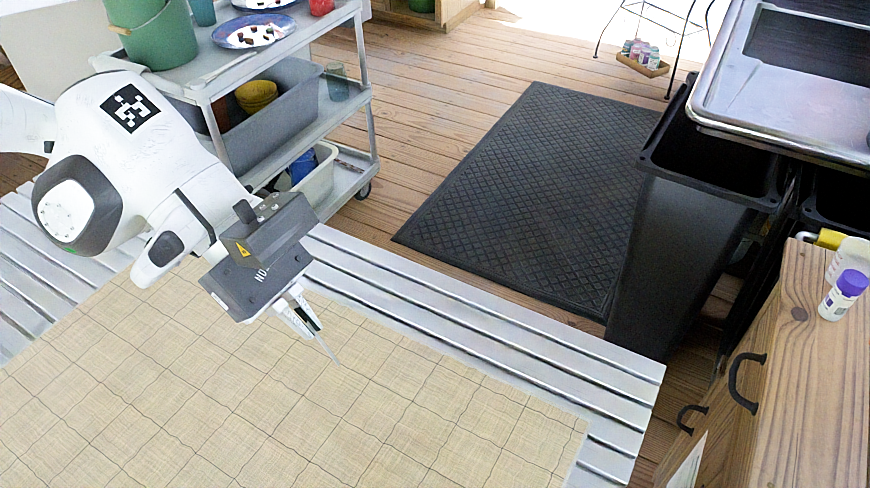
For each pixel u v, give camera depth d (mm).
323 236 978
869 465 598
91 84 446
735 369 796
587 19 3701
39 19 1769
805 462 605
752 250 2086
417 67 3244
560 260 2070
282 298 521
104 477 668
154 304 873
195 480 664
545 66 3207
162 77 1478
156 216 472
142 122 455
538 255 2092
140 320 849
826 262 827
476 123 2778
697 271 1285
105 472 673
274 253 428
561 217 2243
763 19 1697
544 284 1986
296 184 2073
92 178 459
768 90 1277
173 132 471
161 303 874
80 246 486
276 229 428
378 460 680
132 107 453
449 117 2826
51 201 468
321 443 698
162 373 778
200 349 807
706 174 1626
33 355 804
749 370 882
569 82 3063
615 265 2043
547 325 824
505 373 767
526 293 1958
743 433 768
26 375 779
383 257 937
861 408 649
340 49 3448
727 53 1406
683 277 1321
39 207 474
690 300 1356
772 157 1292
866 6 1870
